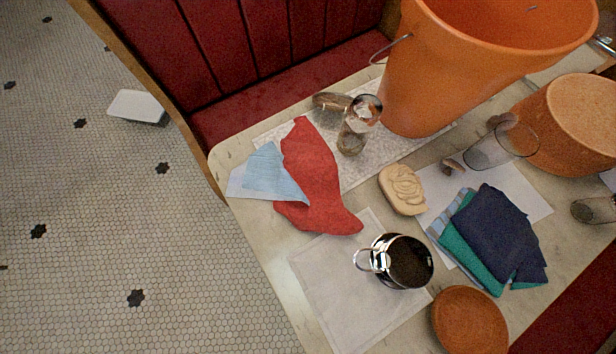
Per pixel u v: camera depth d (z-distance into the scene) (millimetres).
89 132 1394
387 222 461
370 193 484
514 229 433
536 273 419
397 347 381
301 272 423
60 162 1316
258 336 1003
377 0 955
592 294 666
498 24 408
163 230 1174
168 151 1348
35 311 1033
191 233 1169
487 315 374
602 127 434
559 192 488
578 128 433
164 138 1382
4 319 1020
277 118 555
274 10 742
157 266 1108
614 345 690
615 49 451
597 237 453
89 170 1298
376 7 984
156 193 1249
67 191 1250
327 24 912
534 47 358
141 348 983
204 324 1019
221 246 1146
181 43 664
